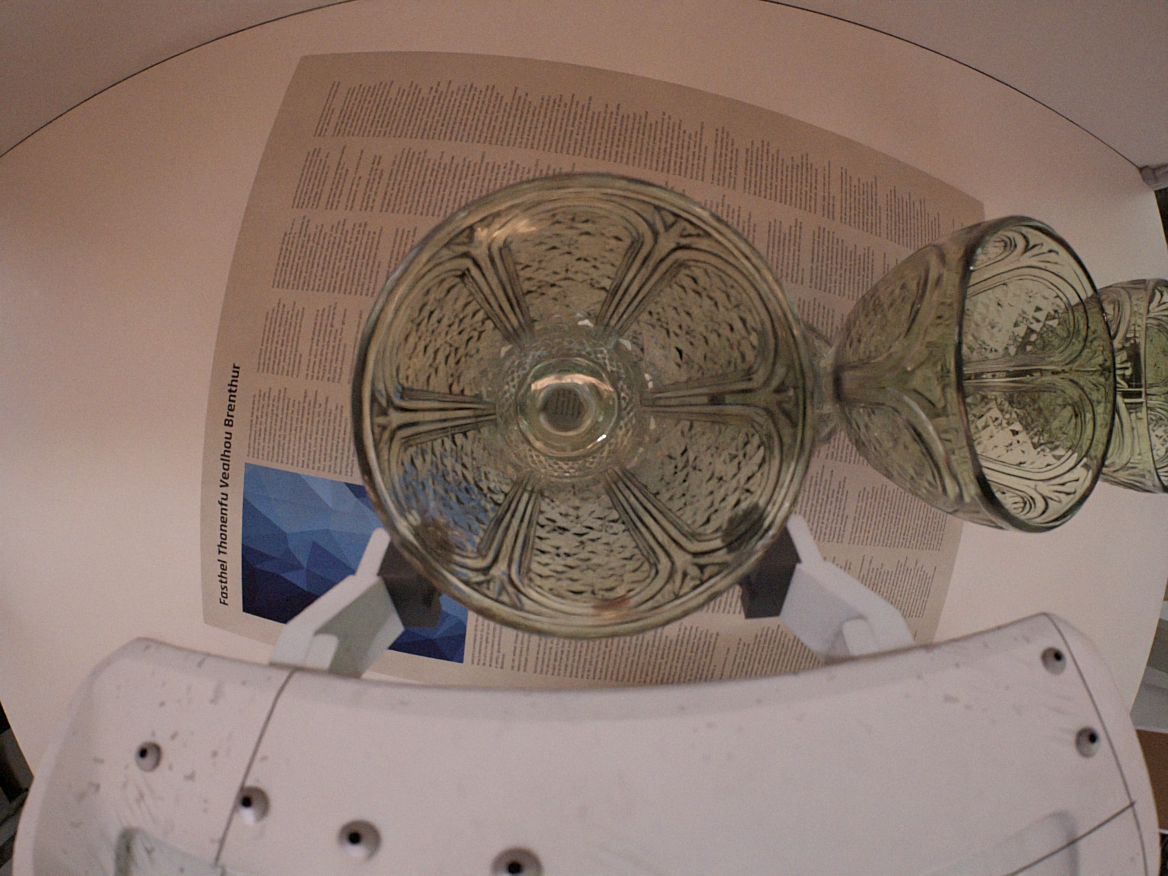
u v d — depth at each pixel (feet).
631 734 0.212
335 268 0.821
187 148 0.773
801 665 0.928
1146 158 0.895
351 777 0.190
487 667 0.879
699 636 0.906
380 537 0.373
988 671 0.206
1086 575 1.008
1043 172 0.930
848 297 0.894
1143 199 0.986
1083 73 0.690
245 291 0.808
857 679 0.223
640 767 0.198
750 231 0.873
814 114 0.871
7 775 3.205
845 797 0.172
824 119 0.873
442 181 0.827
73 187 0.740
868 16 0.827
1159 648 2.761
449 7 0.802
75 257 0.757
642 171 0.852
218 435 0.818
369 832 0.166
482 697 0.234
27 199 0.718
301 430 0.832
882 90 0.880
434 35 0.805
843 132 0.878
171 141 0.767
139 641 0.241
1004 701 0.189
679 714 0.219
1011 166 0.918
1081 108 0.847
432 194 0.827
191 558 0.824
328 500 0.842
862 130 0.881
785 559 0.337
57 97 0.635
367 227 0.821
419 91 0.811
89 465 0.791
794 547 0.346
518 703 0.230
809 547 0.344
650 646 0.900
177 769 0.174
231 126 0.780
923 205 0.899
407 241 0.829
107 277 0.772
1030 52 0.726
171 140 0.766
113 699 0.196
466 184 0.831
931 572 0.943
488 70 0.819
